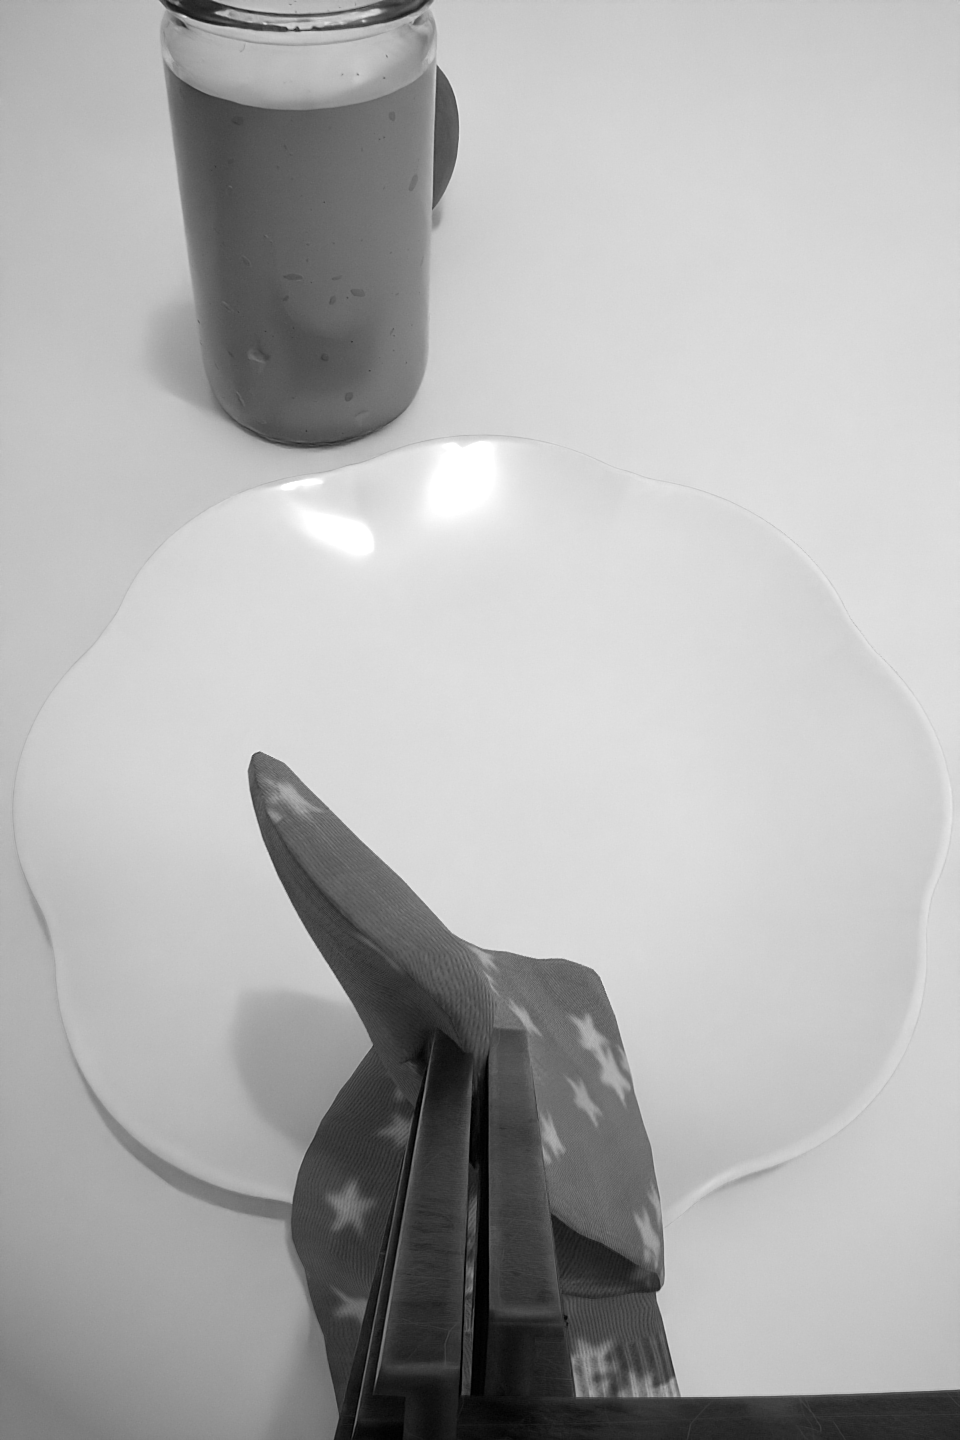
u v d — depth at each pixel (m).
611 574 0.319
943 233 0.469
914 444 0.388
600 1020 0.219
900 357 0.415
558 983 0.218
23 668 0.287
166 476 0.332
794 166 0.483
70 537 0.314
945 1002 0.270
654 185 0.459
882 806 0.281
